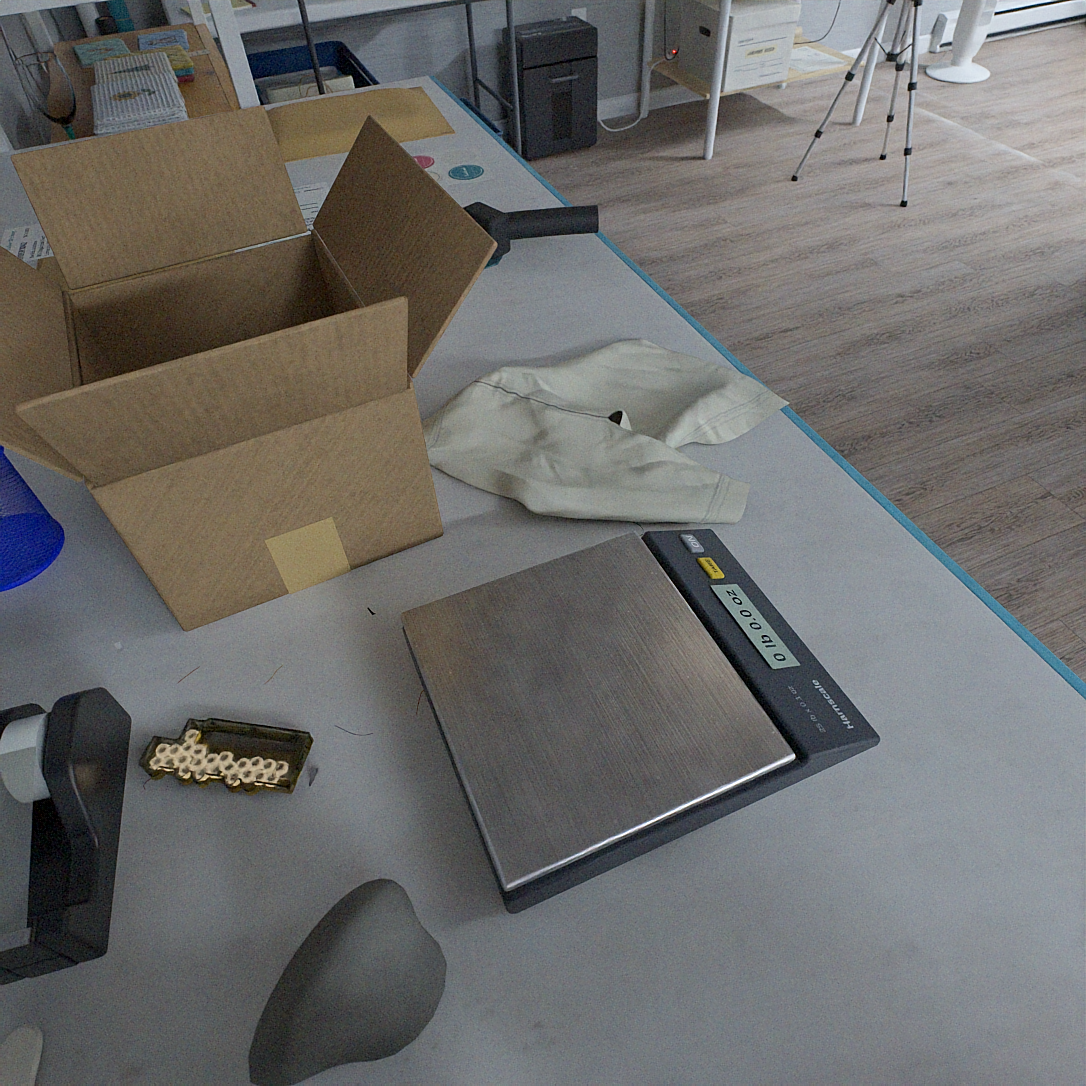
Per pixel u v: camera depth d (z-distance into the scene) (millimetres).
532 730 436
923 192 2958
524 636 480
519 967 393
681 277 2603
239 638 542
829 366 2228
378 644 533
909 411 2076
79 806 414
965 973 383
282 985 346
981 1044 363
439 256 491
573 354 760
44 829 432
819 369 2220
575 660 466
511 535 598
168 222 608
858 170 3115
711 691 448
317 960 339
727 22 2878
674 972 389
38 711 463
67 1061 374
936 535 1772
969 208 2853
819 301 2465
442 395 724
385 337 421
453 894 419
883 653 511
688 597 508
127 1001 390
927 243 2689
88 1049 377
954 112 3488
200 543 500
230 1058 372
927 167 3107
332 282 635
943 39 3982
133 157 592
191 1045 376
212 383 391
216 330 663
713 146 3341
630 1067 363
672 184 3099
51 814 437
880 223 2803
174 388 381
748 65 3079
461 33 3134
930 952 390
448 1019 379
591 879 421
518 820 401
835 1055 363
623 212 2949
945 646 513
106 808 437
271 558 536
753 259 2664
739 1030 371
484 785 415
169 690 515
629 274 861
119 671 527
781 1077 358
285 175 631
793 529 590
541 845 392
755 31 2994
